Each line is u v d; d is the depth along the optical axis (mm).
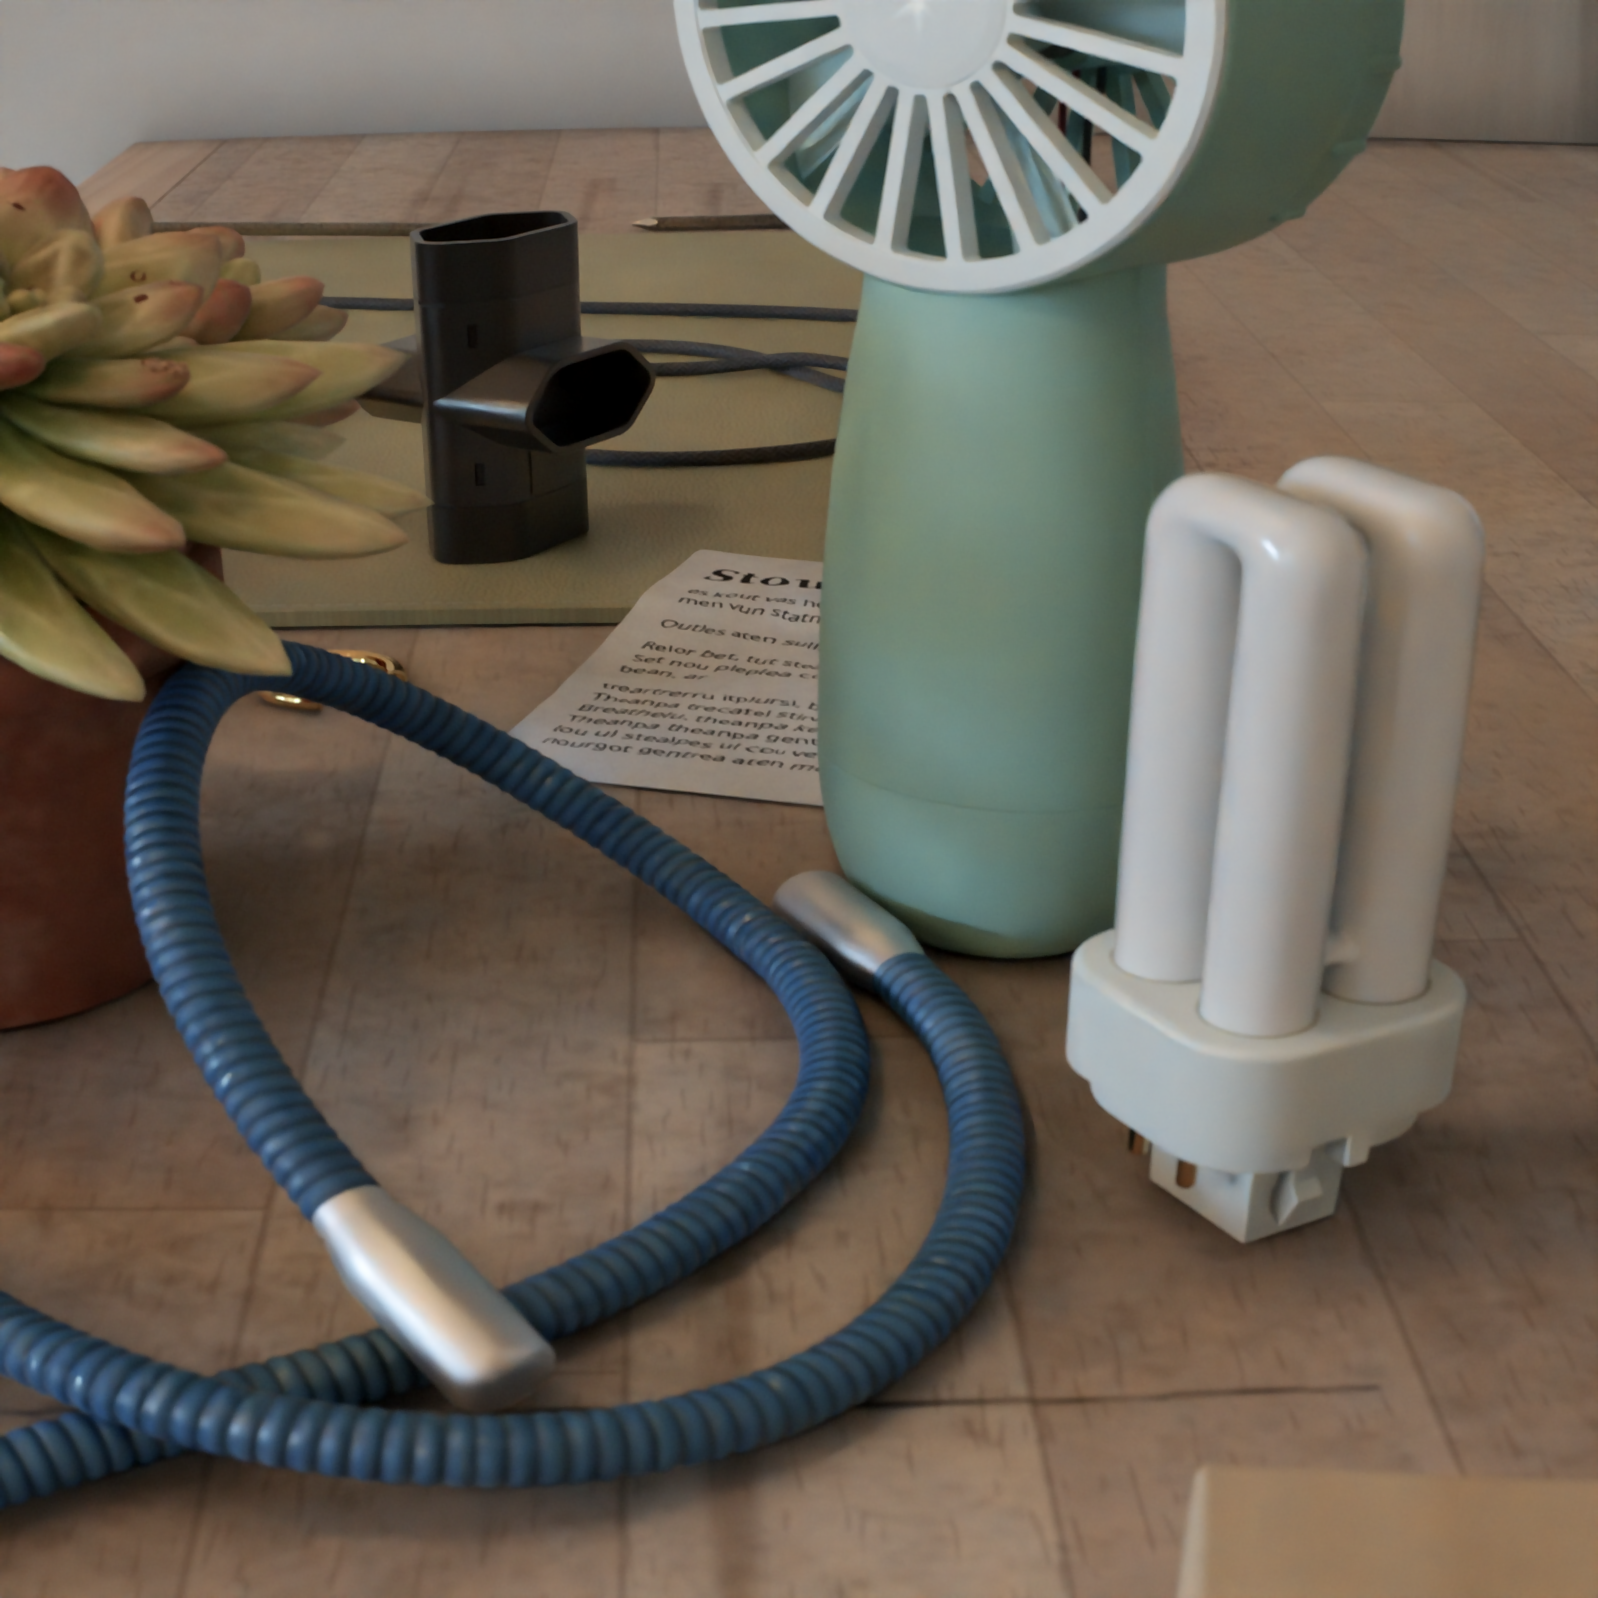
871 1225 297
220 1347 273
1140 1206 300
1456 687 258
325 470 323
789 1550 242
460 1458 239
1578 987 350
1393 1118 279
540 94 1085
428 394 492
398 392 499
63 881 328
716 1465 255
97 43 1064
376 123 1089
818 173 330
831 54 308
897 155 305
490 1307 254
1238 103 274
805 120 313
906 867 348
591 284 760
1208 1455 255
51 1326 249
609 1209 300
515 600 490
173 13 1059
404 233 835
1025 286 300
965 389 313
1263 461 595
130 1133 315
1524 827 401
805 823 403
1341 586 244
